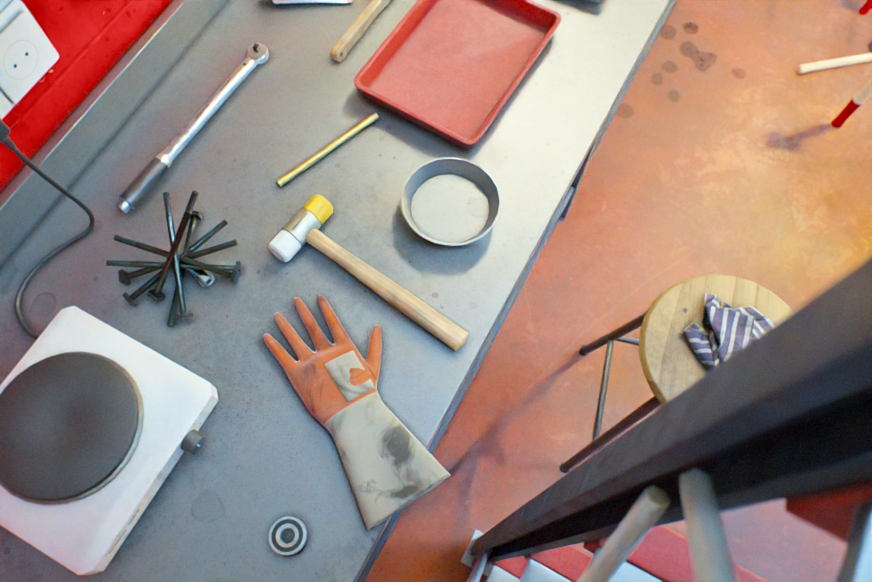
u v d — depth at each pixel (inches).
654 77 89.54
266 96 46.41
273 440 37.88
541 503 28.90
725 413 10.67
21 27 33.77
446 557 67.41
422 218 42.51
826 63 89.48
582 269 79.20
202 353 39.66
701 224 81.64
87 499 34.11
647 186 83.45
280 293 41.13
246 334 40.14
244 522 36.26
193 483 36.95
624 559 17.24
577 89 47.06
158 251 39.98
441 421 38.76
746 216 82.14
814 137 86.48
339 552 35.79
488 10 49.36
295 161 44.56
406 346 40.04
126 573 35.23
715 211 82.32
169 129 45.30
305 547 35.85
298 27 48.64
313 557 35.68
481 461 70.92
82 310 40.50
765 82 89.53
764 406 9.55
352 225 42.91
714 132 86.52
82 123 42.05
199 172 44.13
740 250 80.44
